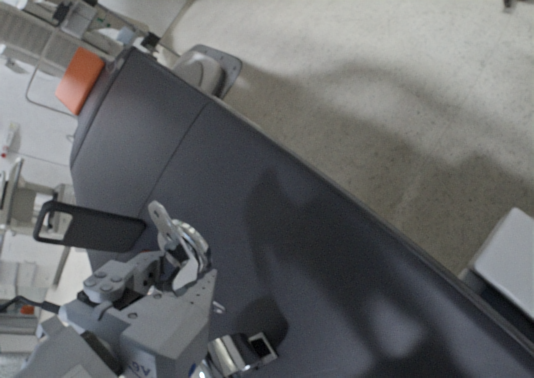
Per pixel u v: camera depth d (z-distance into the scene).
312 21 1.529
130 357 0.099
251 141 0.340
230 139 0.363
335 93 1.322
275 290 0.272
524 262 0.189
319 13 1.512
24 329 3.544
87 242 0.385
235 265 0.309
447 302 0.181
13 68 1.932
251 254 0.300
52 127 2.510
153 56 0.840
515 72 0.824
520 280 0.187
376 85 1.198
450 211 0.910
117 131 0.614
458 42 0.990
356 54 1.297
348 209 0.252
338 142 1.255
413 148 1.044
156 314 0.118
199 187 0.376
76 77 0.916
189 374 0.115
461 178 0.908
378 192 1.095
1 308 0.112
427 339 0.181
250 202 0.317
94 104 0.819
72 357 0.074
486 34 0.913
